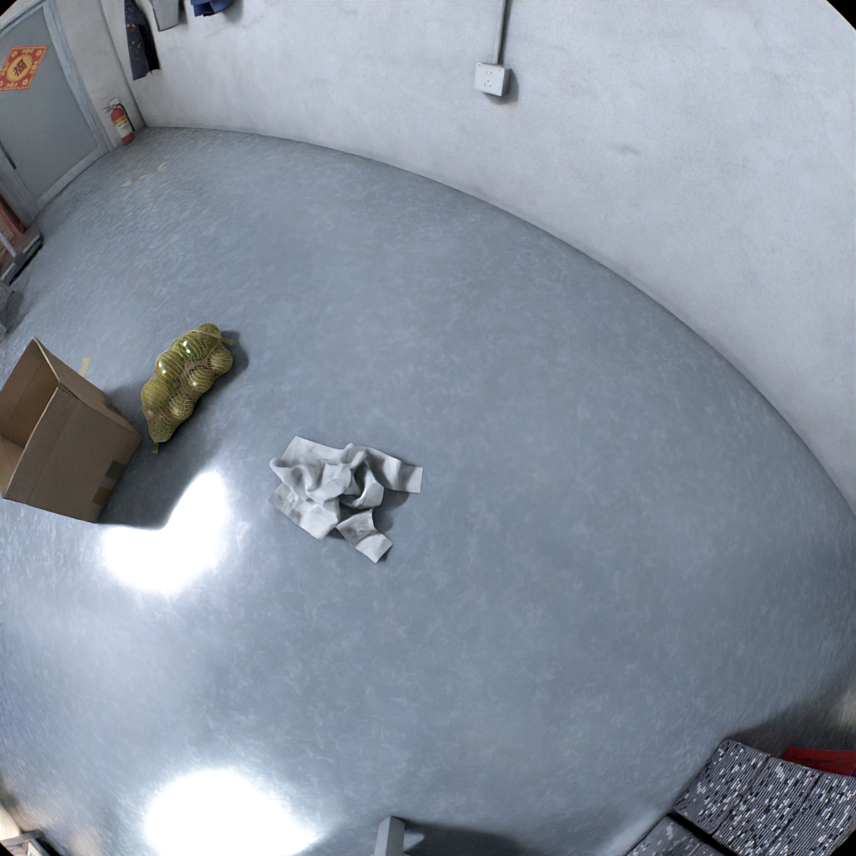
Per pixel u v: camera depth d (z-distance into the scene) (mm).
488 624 610
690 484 705
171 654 557
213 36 770
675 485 705
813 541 623
